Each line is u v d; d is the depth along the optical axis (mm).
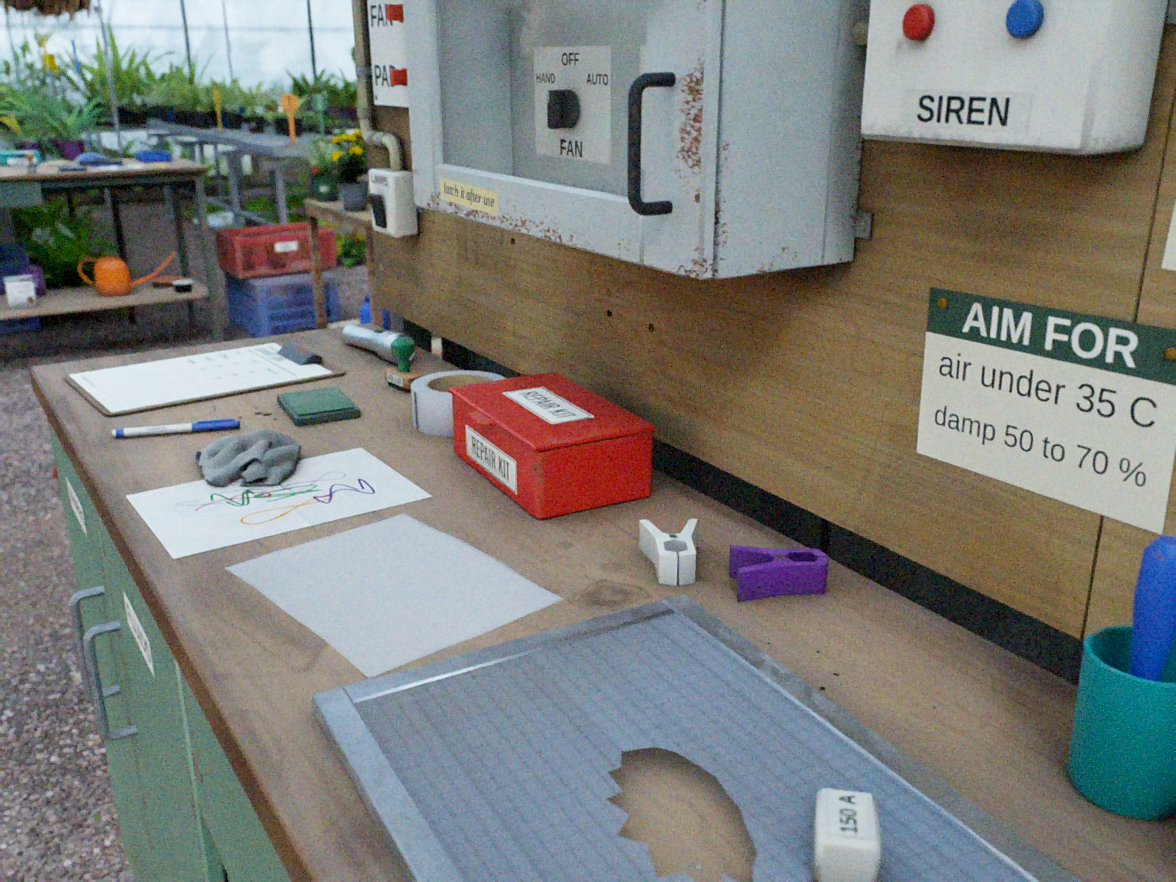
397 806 626
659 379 1147
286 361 1576
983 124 686
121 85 10485
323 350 1655
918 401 851
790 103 801
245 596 901
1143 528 709
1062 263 725
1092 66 621
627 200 867
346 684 774
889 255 849
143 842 1494
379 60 1585
